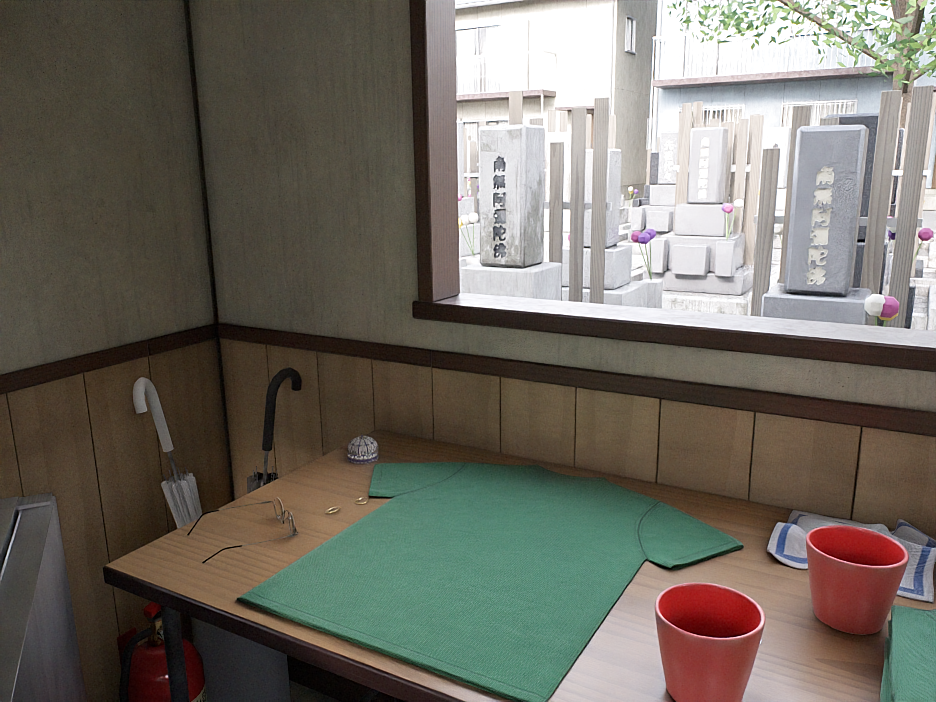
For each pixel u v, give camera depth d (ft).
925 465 3.714
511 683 2.713
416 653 2.886
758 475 4.127
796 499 4.054
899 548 3.010
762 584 3.342
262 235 5.550
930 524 3.759
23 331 4.682
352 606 3.199
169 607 3.384
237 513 4.102
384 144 4.867
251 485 5.283
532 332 4.631
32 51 4.549
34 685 2.339
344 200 5.118
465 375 4.925
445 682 2.747
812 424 3.933
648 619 3.102
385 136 4.851
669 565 3.462
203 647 5.497
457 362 4.915
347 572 3.465
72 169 4.840
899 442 3.750
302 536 3.838
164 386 5.612
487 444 4.955
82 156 4.888
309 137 5.150
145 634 4.650
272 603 3.227
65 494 5.026
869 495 3.870
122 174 5.145
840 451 3.894
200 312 5.837
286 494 4.327
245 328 5.804
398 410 5.260
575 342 4.504
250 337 5.797
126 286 5.263
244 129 5.419
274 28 5.101
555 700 2.647
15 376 4.642
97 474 5.218
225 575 3.486
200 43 5.451
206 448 6.020
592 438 4.572
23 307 4.666
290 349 5.641
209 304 5.904
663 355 4.256
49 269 4.781
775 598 3.235
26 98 4.548
